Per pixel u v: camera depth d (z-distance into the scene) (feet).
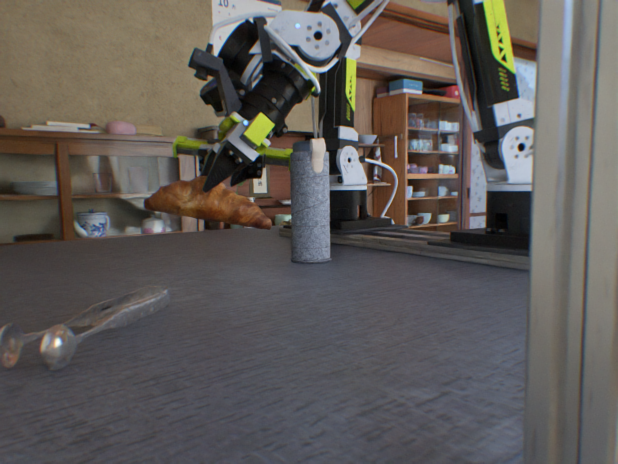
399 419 0.805
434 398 0.881
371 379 0.968
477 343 1.174
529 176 2.253
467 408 0.841
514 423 0.789
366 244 2.884
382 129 15.293
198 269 2.241
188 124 7.009
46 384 0.971
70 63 6.061
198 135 7.110
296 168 2.316
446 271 2.107
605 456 0.345
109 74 6.334
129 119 6.522
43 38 5.873
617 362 0.337
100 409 0.858
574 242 0.365
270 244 3.117
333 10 2.073
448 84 16.532
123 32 6.397
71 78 6.079
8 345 1.081
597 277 0.340
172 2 6.745
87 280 2.021
